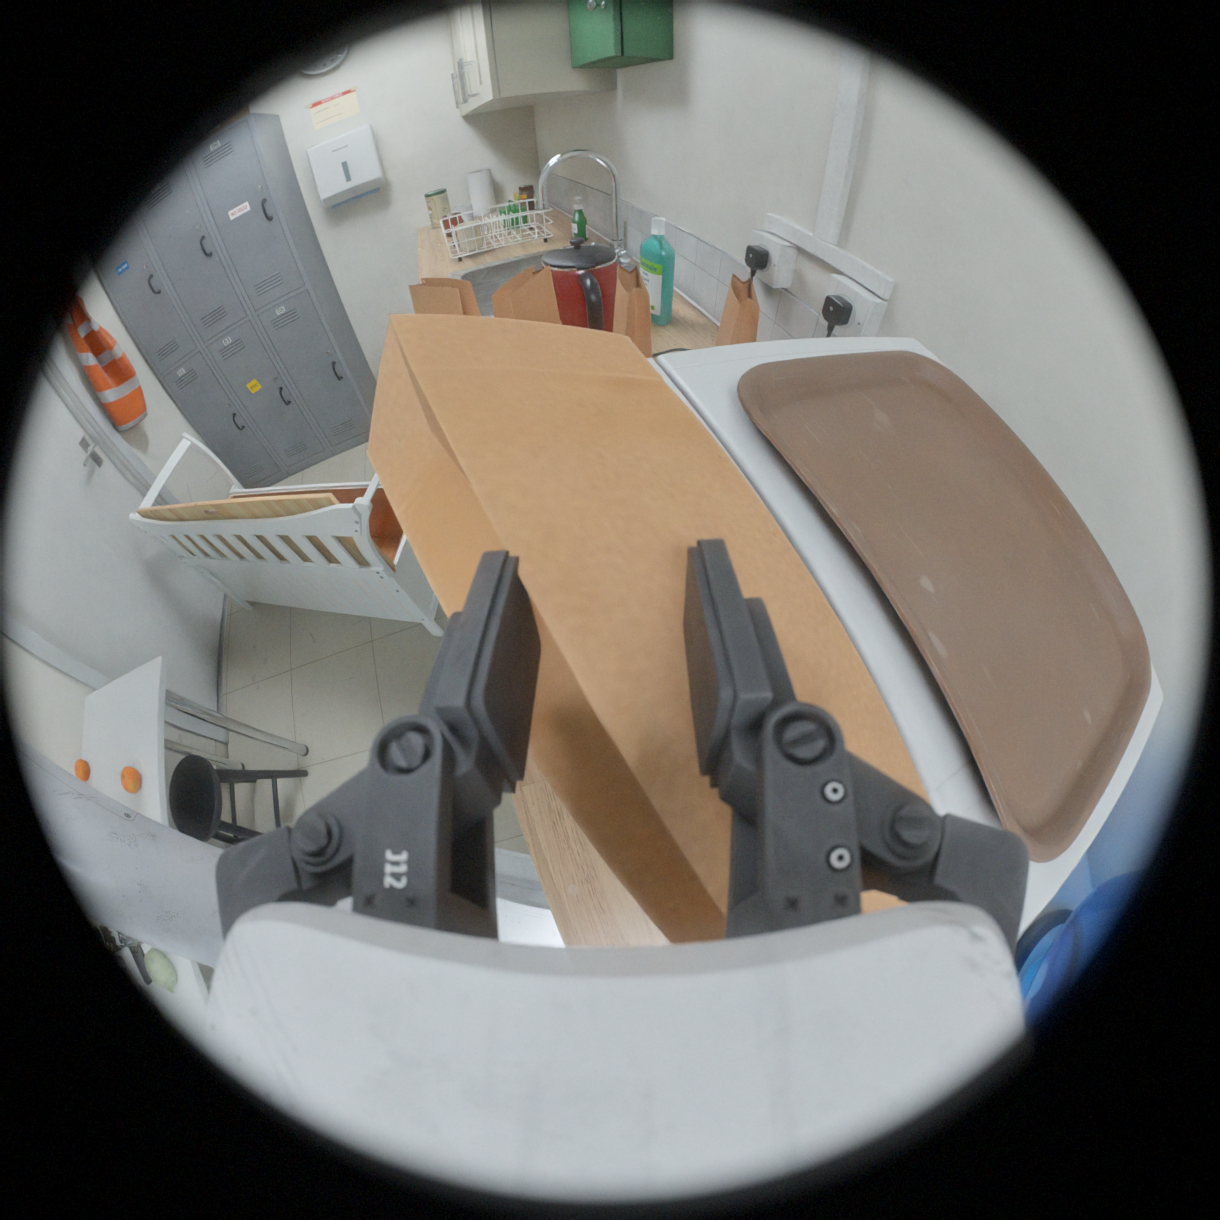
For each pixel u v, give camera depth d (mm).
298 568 1105
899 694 179
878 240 367
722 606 71
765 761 52
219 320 1089
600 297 525
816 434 257
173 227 626
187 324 1003
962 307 312
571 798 107
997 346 294
